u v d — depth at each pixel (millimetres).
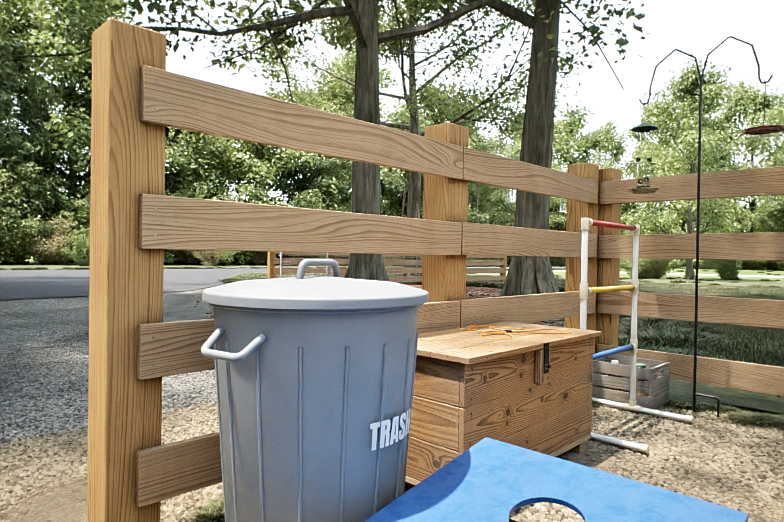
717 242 2889
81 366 3670
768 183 2732
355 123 1880
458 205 2341
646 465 2067
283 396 1148
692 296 2972
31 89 30732
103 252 1362
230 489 1249
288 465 1158
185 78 1448
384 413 1224
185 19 8269
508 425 1789
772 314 2718
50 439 2252
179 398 2893
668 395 2968
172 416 2586
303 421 1148
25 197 31350
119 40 1353
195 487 1488
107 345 1346
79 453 2097
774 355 4234
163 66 1431
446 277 2293
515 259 8765
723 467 2051
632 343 2757
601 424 2577
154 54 1414
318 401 1148
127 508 1386
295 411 1148
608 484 1200
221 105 1523
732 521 1037
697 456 2173
